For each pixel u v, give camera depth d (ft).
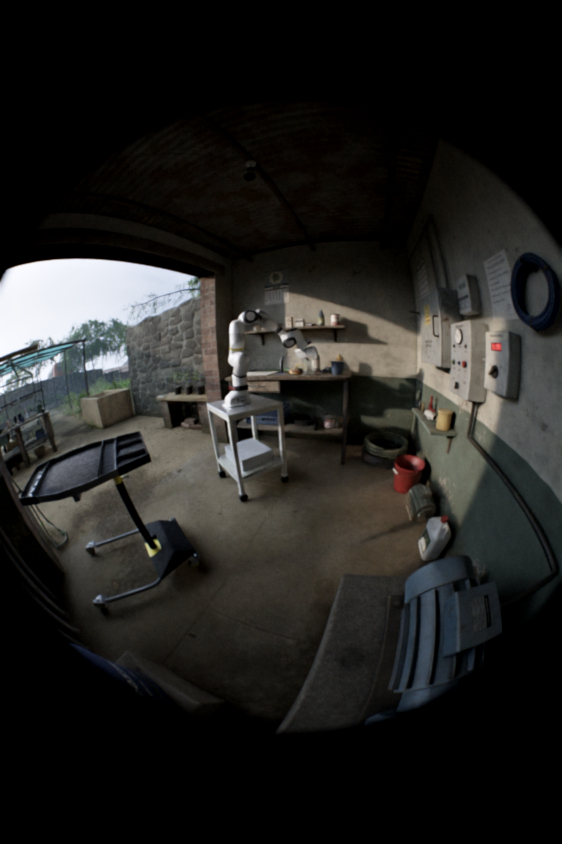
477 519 1.963
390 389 7.111
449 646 0.277
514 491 1.177
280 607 2.341
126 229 2.471
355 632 1.064
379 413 7.500
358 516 4.357
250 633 1.818
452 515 2.862
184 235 4.409
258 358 8.354
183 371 10.848
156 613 1.762
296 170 2.223
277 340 7.889
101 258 2.581
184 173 1.620
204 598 2.364
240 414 4.572
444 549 2.710
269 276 7.133
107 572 2.141
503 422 1.737
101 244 2.036
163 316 10.234
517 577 0.568
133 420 12.481
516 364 1.305
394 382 6.988
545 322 0.572
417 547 3.116
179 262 4.847
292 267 6.771
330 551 3.487
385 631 0.947
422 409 4.626
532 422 1.103
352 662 0.731
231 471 5.307
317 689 0.477
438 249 2.642
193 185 2.174
